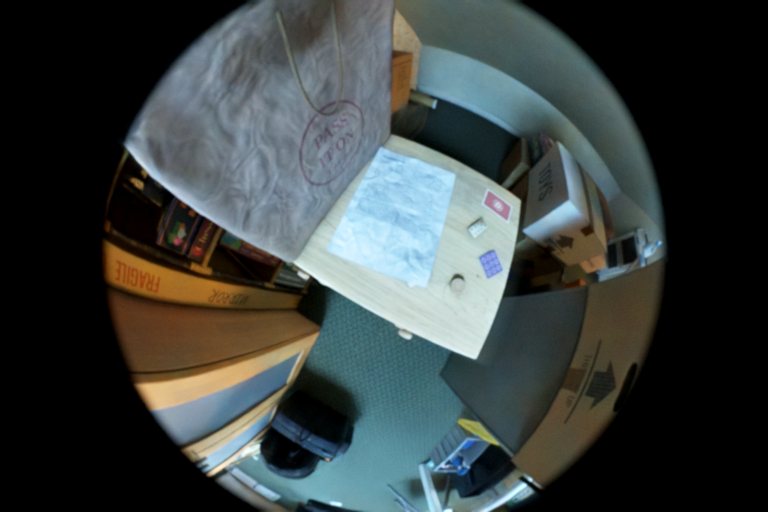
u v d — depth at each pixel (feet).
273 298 2.075
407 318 1.041
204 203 0.354
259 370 1.097
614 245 2.218
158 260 0.452
